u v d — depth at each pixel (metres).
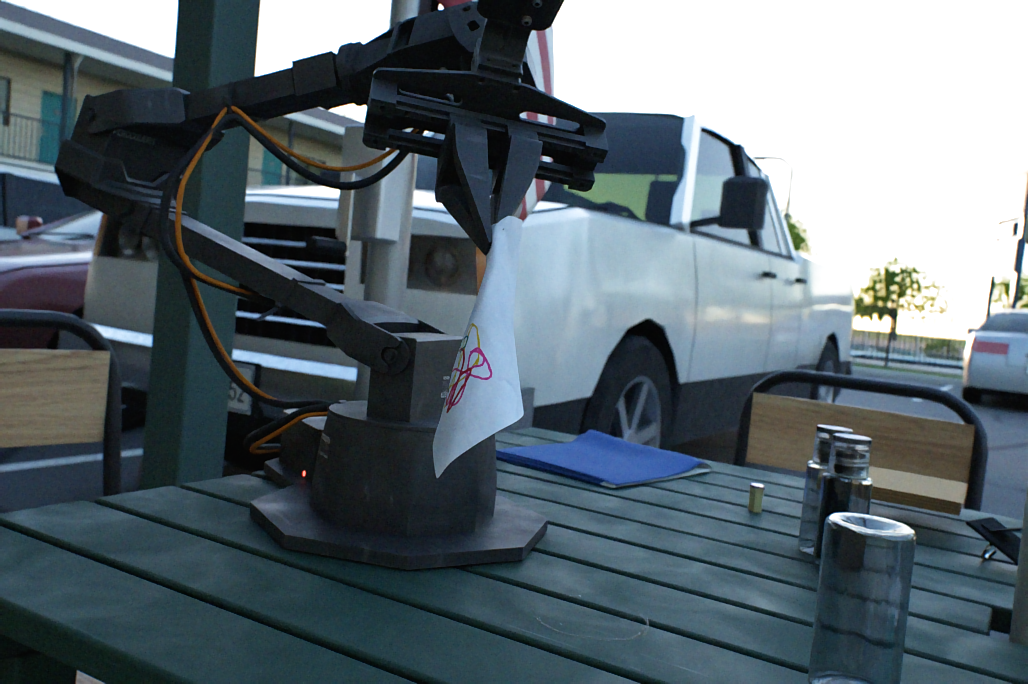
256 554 0.569
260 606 0.474
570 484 0.863
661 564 0.624
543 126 0.569
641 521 0.744
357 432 0.605
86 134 0.690
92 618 0.439
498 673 0.420
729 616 0.532
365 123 0.546
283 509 0.632
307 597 0.494
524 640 0.468
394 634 0.454
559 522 0.712
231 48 1.373
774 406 1.518
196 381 1.384
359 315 0.623
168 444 1.386
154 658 0.402
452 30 0.605
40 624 0.435
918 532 0.809
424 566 0.559
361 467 0.601
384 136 0.543
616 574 0.591
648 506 0.801
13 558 0.513
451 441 0.459
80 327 1.150
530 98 0.553
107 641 0.415
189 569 0.521
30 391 1.113
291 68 0.662
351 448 0.605
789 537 0.740
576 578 0.574
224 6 1.355
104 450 1.182
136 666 0.398
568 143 0.556
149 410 1.410
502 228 0.497
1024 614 0.559
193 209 1.362
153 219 0.702
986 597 0.628
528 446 1.009
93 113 0.681
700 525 0.750
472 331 0.473
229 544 0.582
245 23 1.391
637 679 0.435
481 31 0.591
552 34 1.587
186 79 1.372
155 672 0.392
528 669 0.428
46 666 0.530
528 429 1.188
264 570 0.531
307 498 0.669
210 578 0.509
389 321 0.653
